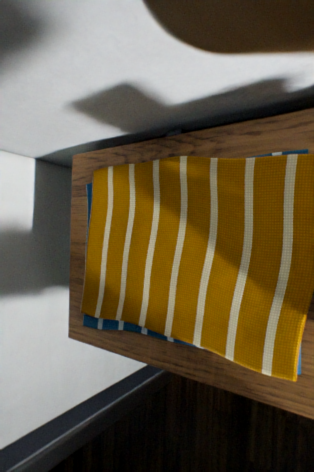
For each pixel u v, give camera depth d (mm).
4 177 646
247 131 395
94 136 541
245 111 415
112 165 532
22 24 254
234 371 401
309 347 350
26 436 734
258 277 380
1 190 641
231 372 404
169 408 1438
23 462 742
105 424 970
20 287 684
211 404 1314
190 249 437
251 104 393
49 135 541
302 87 345
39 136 548
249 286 387
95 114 441
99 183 540
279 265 365
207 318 419
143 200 486
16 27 258
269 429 1173
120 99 390
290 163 357
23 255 688
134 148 504
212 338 412
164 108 414
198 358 432
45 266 738
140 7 231
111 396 991
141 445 1532
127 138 547
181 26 58
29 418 712
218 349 407
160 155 474
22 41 277
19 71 328
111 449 1651
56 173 757
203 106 404
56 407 776
